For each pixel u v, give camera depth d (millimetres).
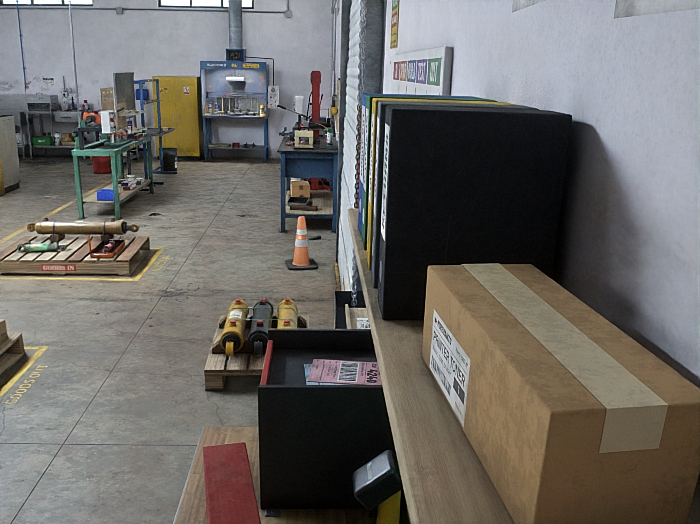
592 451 366
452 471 460
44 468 2748
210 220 7297
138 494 2607
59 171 10334
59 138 11566
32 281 5108
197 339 4123
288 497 1197
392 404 552
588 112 675
